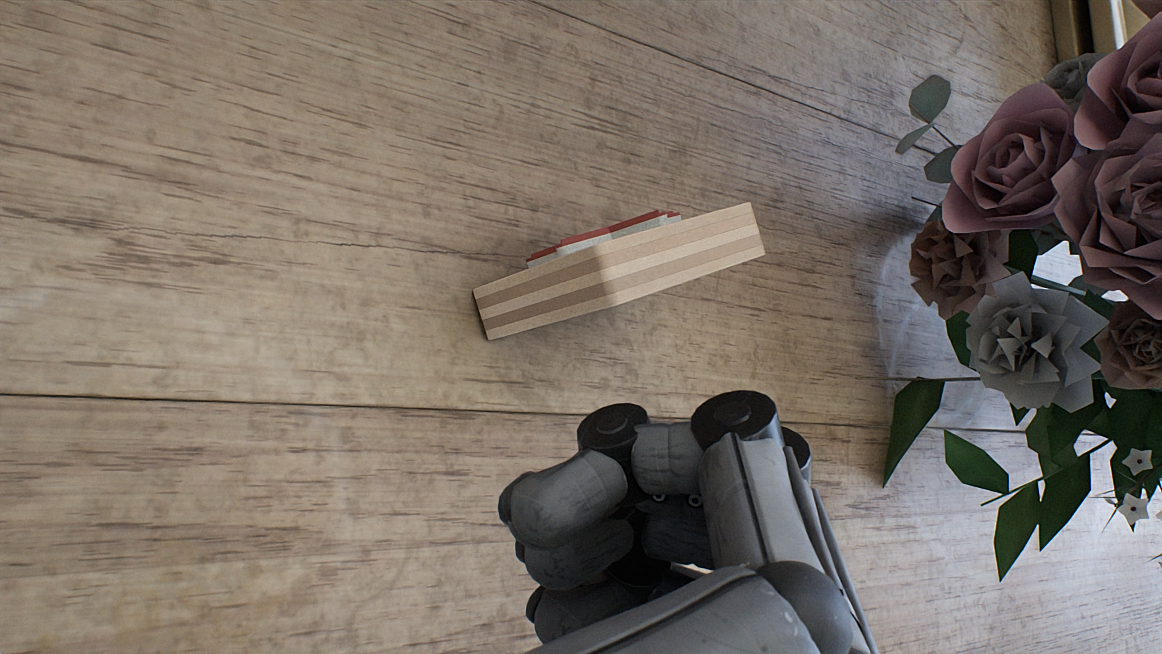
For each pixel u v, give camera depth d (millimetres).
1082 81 377
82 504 223
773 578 109
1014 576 492
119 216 238
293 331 262
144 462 233
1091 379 373
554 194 331
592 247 249
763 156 410
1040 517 369
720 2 407
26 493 216
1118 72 338
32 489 217
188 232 248
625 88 362
